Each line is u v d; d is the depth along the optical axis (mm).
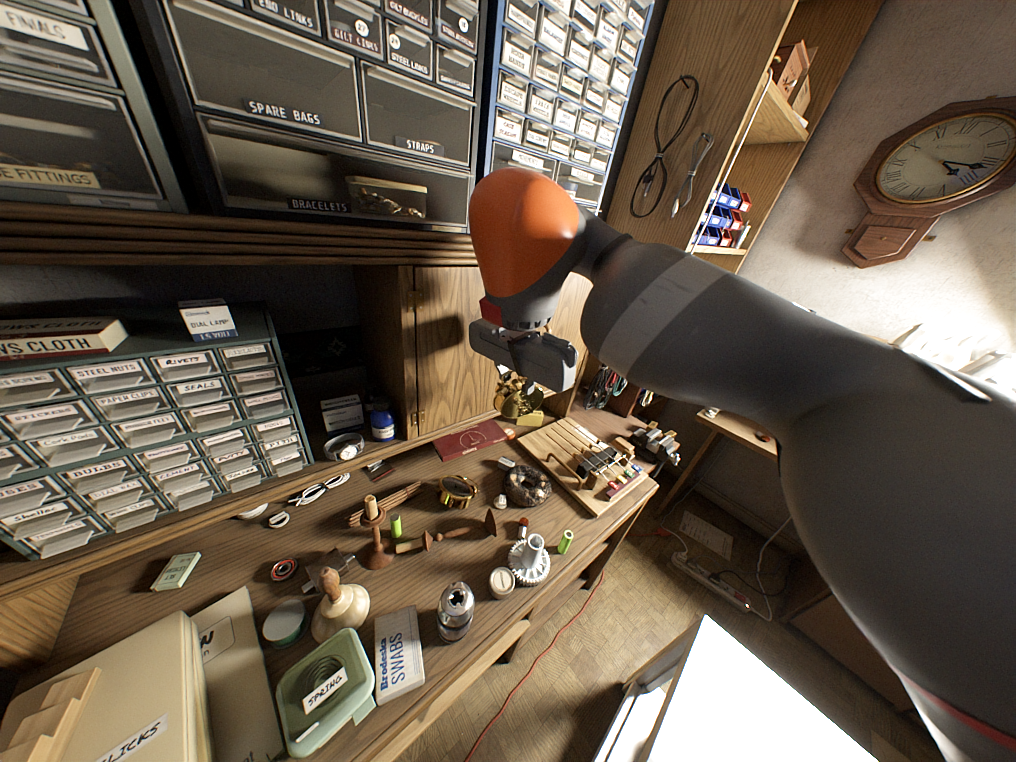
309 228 336
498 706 825
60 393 309
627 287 241
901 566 139
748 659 583
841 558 158
